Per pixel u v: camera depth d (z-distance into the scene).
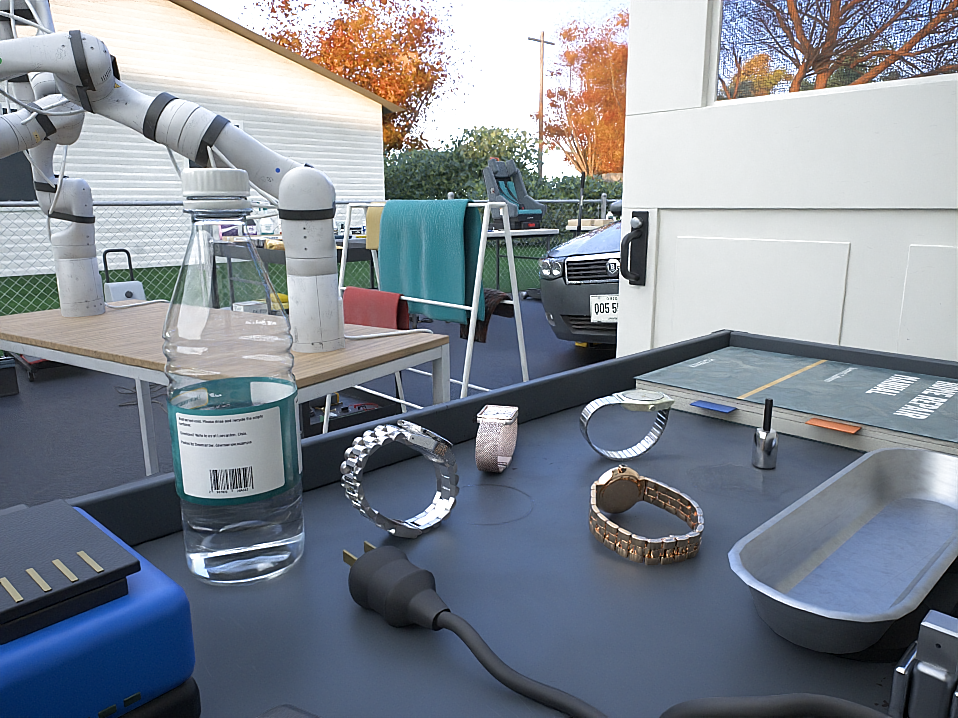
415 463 0.523
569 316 4.255
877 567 0.353
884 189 1.000
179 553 0.390
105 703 0.229
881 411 0.565
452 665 0.294
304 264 1.229
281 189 1.204
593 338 4.108
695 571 0.368
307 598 0.345
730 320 1.210
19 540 0.258
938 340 0.984
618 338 1.386
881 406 0.579
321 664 0.295
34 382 3.956
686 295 1.266
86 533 0.263
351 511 0.442
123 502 0.390
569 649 0.304
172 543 0.402
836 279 1.072
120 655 0.230
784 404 0.586
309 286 1.237
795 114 1.075
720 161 1.175
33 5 1.462
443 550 0.392
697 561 0.378
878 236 1.024
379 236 2.126
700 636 0.313
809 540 0.362
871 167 1.008
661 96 1.237
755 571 0.323
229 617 0.329
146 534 0.401
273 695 0.277
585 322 4.097
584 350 4.718
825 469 0.506
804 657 0.298
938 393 0.616
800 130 1.073
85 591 0.231
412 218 1.999
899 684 0.258
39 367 3.952
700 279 1.241
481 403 0.574
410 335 1.423
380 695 0.277
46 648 0.215
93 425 3.179
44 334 1.459
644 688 0.280
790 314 1.132
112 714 0.232
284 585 0.357
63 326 1.553
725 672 0.289
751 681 0.283
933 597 0.342
